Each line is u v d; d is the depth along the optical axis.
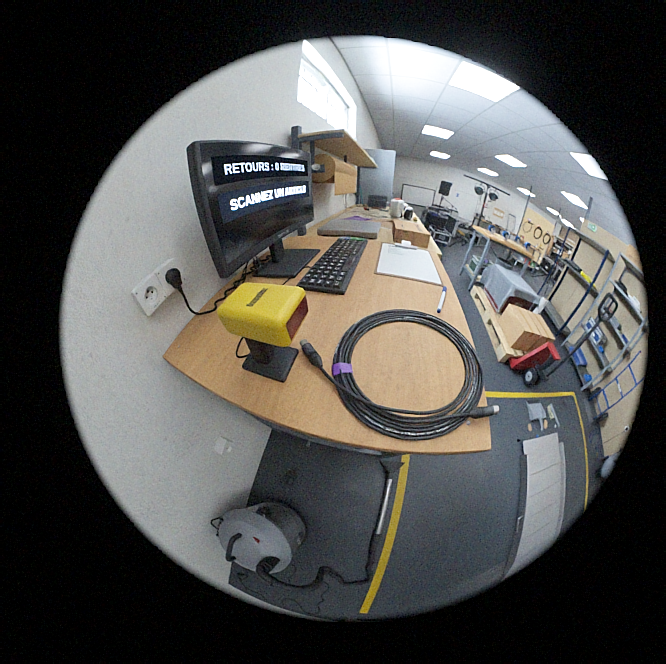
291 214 0.495
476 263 2.022
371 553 0.389
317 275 0.462
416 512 0.589
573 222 1.885
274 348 0.299
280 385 0.263
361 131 1.379
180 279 0.269
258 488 0.651
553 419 0.799
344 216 1.274
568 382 1.027
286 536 0.309
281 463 0.797
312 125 0.546
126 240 0.111
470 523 0.446
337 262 0.530
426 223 4.025
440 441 0.203
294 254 0.589
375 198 1.708
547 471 0.468
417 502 0.638
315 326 0.357
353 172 0.939
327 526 0.538
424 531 0.482
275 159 0.307
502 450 0.772
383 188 2.067
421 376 0.283
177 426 0.297
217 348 0.304
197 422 0.387
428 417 0.226
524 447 0.708
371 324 0.358
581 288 1.186
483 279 1.940
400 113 1.266
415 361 0.304
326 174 0.672
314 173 0.671
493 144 1.218
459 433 0.208
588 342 1.031
